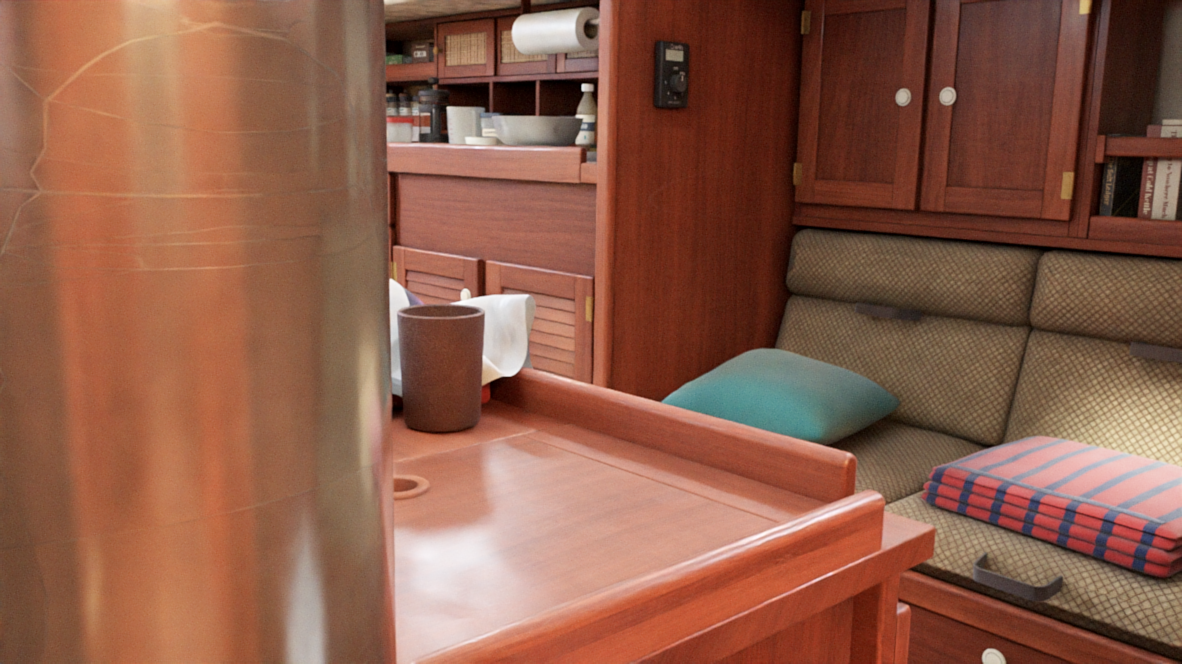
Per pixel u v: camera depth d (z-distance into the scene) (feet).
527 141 7.697
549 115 9.142
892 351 6.695
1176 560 4.394
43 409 0.367
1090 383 5.822
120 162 0.361
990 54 6.194
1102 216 5.887
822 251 7.088
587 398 2.466
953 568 4.856
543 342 6.761
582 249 6.454
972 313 6.382
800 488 2.039
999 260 6.235
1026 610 4.587
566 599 1.559
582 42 7.839
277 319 0.406
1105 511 4.535
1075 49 5.824
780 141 7.181
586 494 2.020
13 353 0.361
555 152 6.446
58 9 0.346
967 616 4.743
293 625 0.431
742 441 2.133
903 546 1.814
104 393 0.372
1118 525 4.476
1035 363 6.080
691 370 6.901
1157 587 4.327
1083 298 5.831
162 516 0.387
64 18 0.347
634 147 6.252
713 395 6.030
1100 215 5.981
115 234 0.364
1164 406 5.528
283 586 0.424
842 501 1.711
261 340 0.402
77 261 0.361
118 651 0.389
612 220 6.181
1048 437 5.605
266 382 0.406
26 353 0.362
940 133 6.461
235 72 0.379
